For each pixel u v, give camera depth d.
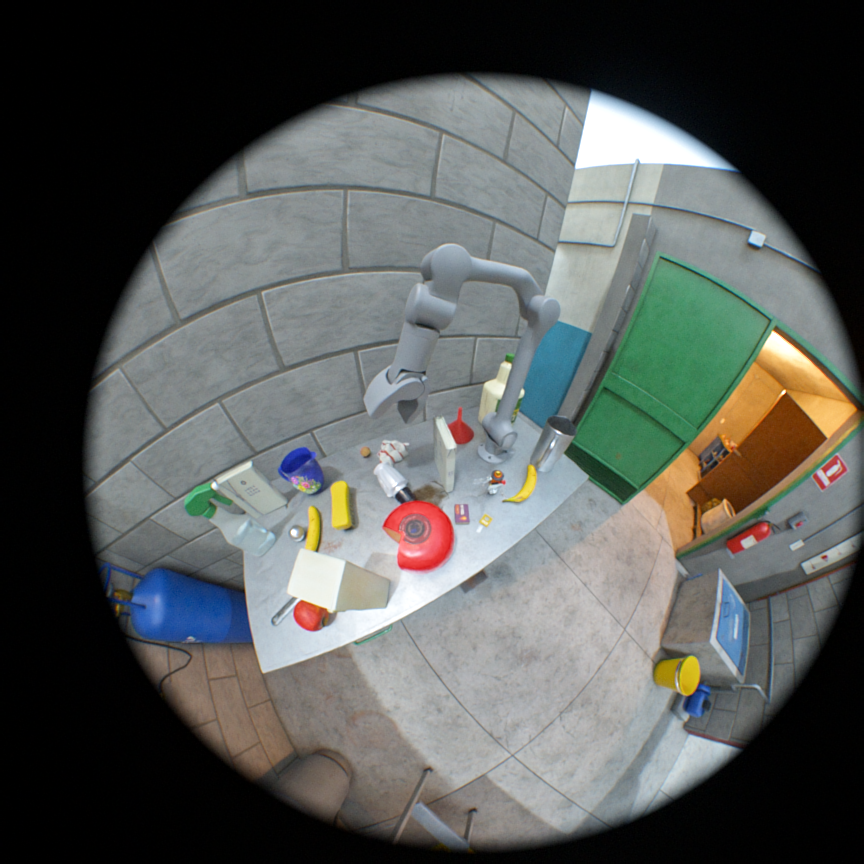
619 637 0.806
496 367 0.732
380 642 0.729
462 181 0.161
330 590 0.154
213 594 0.264
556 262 1.167
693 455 2.939
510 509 0.503
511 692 0.607
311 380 0.358
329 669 0.522
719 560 0.806
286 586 0.258
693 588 0.836
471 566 0.388
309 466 0.379
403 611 0.299
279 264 0.136
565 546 1.312
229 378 0.198
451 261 0.171
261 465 0.371
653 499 1.767
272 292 0.166
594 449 1.643
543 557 1.241
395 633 0.787
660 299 0.644
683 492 1.950
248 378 0.235
